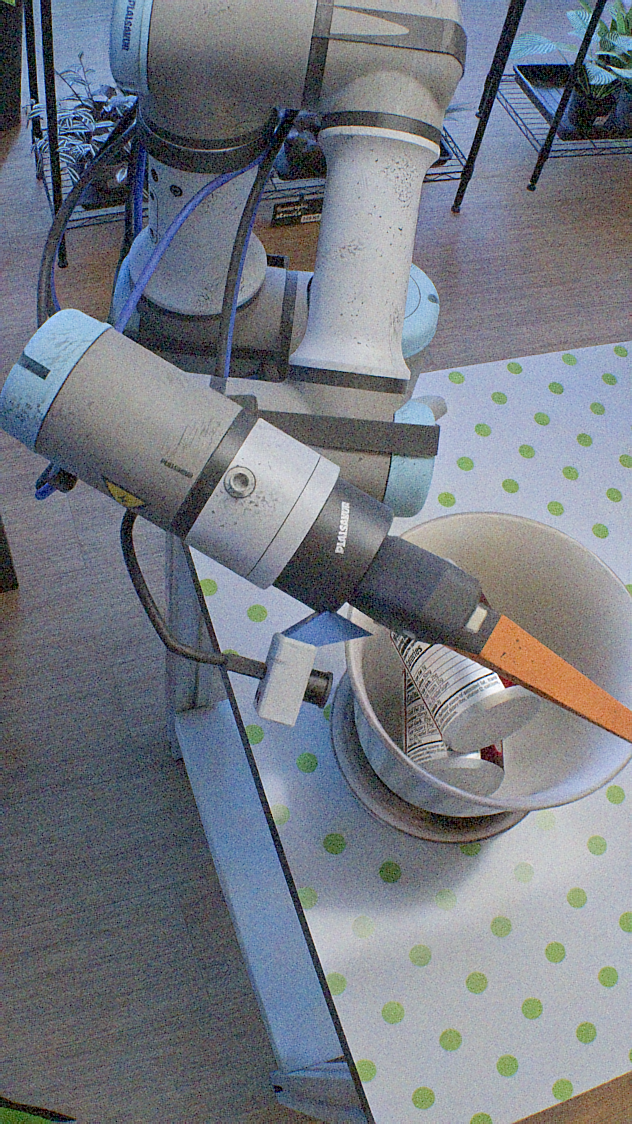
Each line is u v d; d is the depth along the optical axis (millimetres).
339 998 605
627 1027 613
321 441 476
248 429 402
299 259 2069
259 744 688
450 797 548
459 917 642
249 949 1135
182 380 402
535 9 2825
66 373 383
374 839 663
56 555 1635
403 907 641
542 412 880
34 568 1617
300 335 642
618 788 704
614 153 2271
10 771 1438
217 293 601
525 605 649
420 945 629
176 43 437
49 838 1395
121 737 1491
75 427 387
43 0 1430
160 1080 1240
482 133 2019
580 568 605
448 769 613
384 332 480
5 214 2037
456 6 443
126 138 527
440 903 646
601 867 671
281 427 474
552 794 527
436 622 375
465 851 667
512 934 640
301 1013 1103
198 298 599
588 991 624
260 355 640
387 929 632
